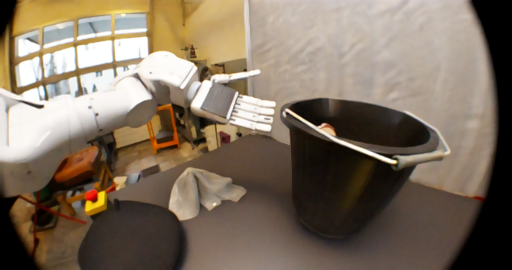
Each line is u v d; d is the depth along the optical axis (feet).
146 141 8.335
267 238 0.853
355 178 0.492
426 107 0.791
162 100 0.958
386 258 0.427
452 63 0.444
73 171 2.472
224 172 1.671
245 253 0.747
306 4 1.483
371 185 0.457
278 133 2.373
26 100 0.202
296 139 0.777
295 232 0.869
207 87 0.985
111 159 4.934
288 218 1.005
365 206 0.510
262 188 1.385
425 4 0.483
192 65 0.866
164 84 0.787
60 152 0.335
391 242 0.512
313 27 1.536
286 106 1.020
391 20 0.836
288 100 2.071
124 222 0.562
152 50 7.472
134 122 0.782
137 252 0.472
